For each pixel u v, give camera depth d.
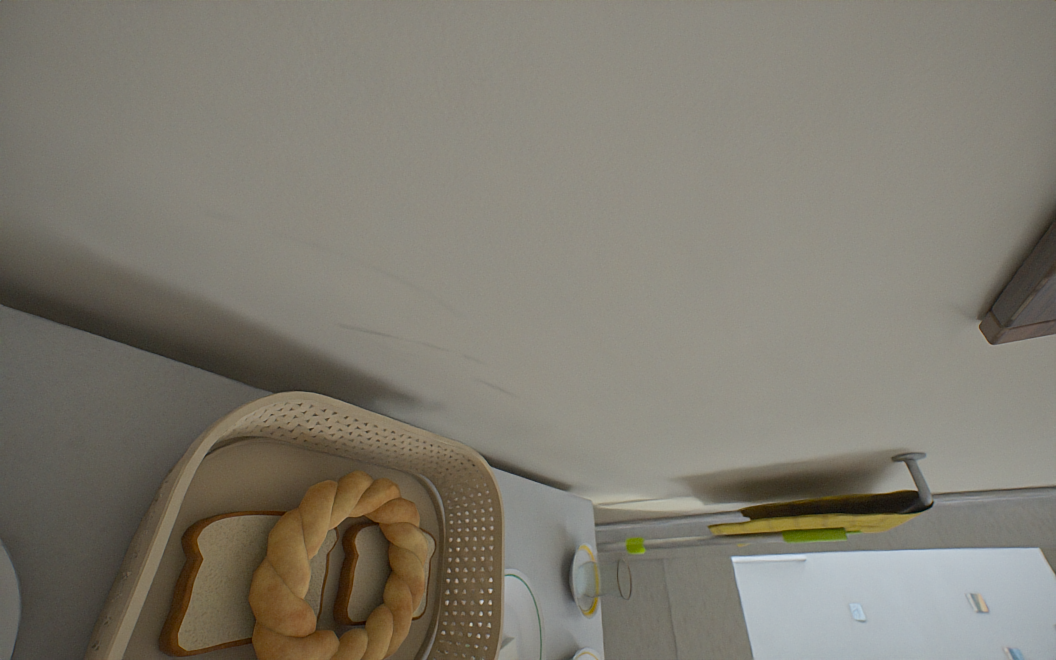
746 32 0.141
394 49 0.143
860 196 0.204
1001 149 0.183
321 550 0.327
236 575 0.275
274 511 0.305
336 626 0.337
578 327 0.305
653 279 0.258
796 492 0.953
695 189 0.198
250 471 0.311
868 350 0.346
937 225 0.222
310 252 0.230
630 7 0.134
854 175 0.193
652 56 0.147
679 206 0.207
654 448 0.594
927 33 0.143
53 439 0.234
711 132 0.173
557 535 0.687
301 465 0.346
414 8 0.133
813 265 0.249
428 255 0.235
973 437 0.581
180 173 0.184
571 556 0.710
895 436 0.571
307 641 0.275
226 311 0.278
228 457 0.301
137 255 0.229
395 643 0.331
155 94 0.155
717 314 0.294
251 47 0.142
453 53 0.145
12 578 0.200
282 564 0.275
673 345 0.332
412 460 0.420
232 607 0.268
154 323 0.288
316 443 0.350
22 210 0.201
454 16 0.135
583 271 0.250
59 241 0.219
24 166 0.181
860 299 0.281
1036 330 0.282
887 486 0.909
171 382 0.286
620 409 0.454
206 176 0.186
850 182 0.196
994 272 0.259
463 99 0.159
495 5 0.133
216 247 0.225
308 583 0.287
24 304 0.266
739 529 0.781
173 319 0.284
